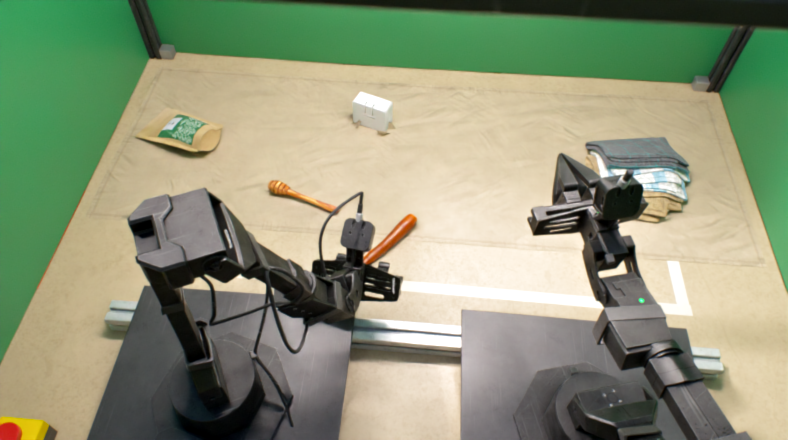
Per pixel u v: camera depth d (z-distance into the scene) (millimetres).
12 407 1015
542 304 1134
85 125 1273
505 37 1437
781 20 173
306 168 1329
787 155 1184
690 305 1135
